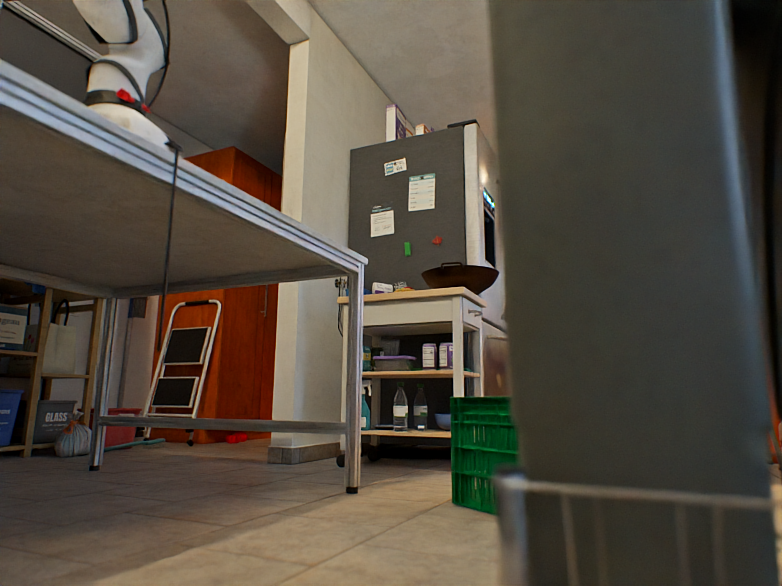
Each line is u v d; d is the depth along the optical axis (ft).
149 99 12.787
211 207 4.069
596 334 1.564
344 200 10.315
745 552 1.352
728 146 1.520
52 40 7.296
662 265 1.519
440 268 7.645
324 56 10.035
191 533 3.868
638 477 1.462
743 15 2.181
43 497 5.229
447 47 10.818
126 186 4.000
